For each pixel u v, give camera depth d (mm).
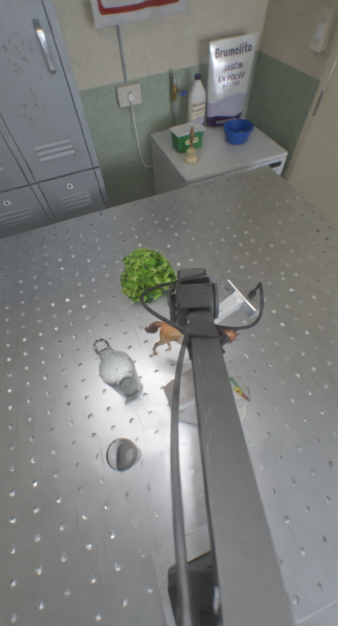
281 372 698
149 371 723
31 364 755
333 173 1220
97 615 494
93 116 1411
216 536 141
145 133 1577
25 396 706
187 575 116
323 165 1255
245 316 797
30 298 885
